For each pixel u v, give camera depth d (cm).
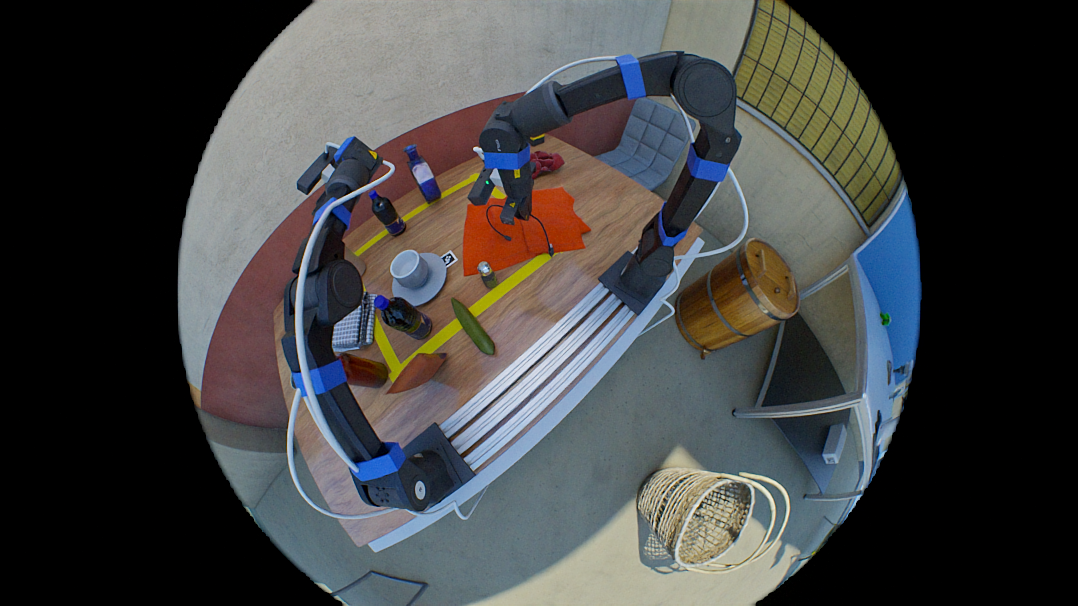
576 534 71.0
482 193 34.2
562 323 44.2
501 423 37.6
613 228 60.9
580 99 18.2
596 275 53.3
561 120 21.0
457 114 62.9
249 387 38.7
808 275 101.4
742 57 56.6
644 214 64.6
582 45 65.4
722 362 113.2
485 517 73.9
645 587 47.1
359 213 61.5
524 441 36.5
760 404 80.7
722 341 98.4
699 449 90.1
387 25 21.8
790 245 106.3
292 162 30.4
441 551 59.6
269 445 45.1
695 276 141.7
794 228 97.4
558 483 84.7
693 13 48.8
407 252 44.7
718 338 98.4
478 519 72.9
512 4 35.9
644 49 83.1
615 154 128.8
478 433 34.0
